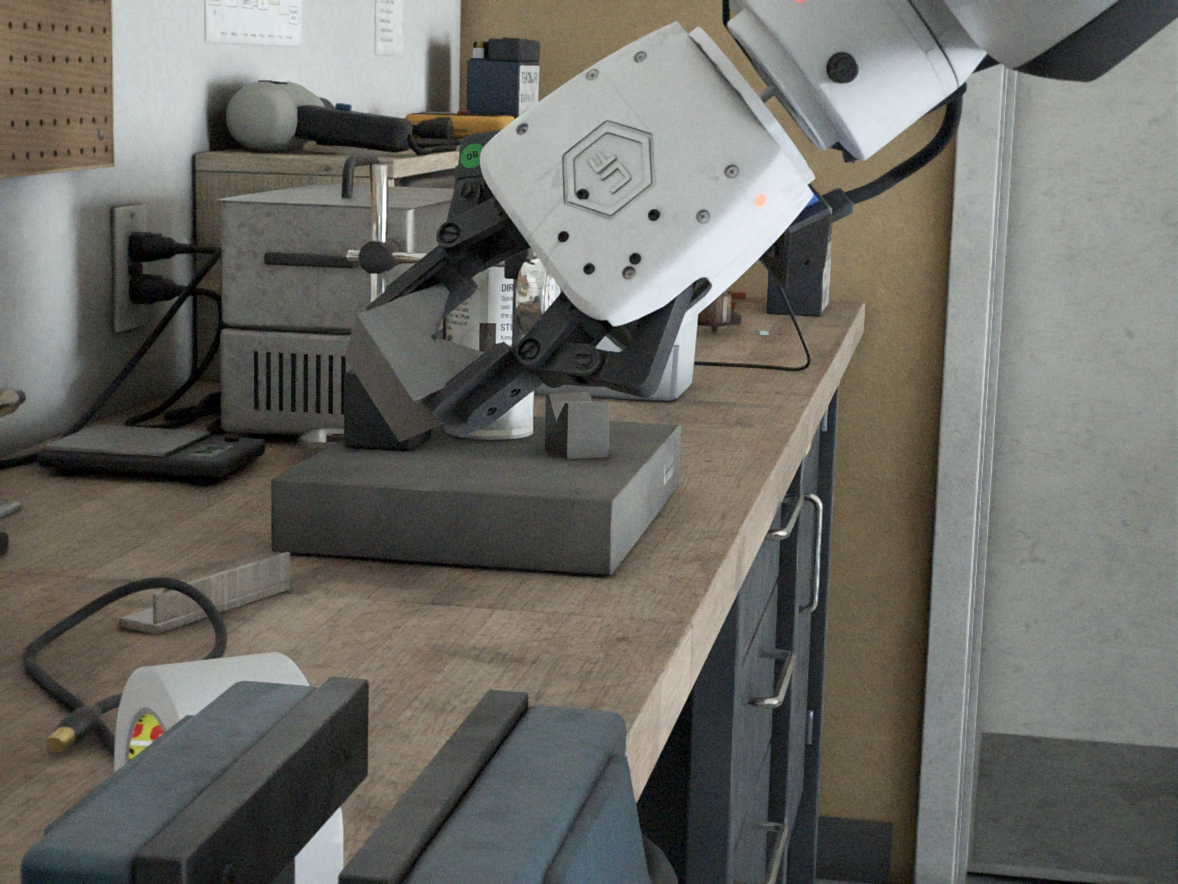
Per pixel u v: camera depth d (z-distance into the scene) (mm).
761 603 2228
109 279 1879
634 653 1163
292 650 1150
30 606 1227
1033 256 3024
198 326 2084
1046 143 2993
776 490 1735
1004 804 3173
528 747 480
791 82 778
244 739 480
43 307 1749
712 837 1832
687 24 3009
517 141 813
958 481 3033
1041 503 3084
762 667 2286
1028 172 3005
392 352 806
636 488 1407
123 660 1123
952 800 3118
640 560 1383
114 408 1907
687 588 1312
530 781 457
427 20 2890
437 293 826
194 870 408
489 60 2865
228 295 1746
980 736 3163
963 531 3045
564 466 1428
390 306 817
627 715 1051
